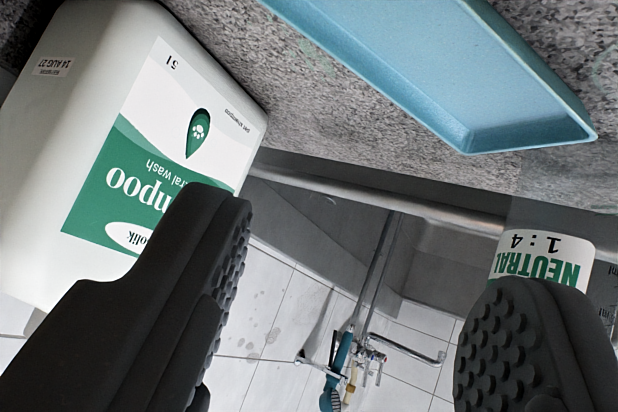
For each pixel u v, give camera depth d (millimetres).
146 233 331
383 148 406
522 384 58
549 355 54
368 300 1330
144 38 297
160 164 328
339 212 1017
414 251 1728
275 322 908
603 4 180
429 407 1581
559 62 220
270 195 734
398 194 539
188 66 330
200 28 323
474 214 491
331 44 250
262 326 865
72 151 276
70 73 294
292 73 336
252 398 899
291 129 449
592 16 188
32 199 267
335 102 355
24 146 288
